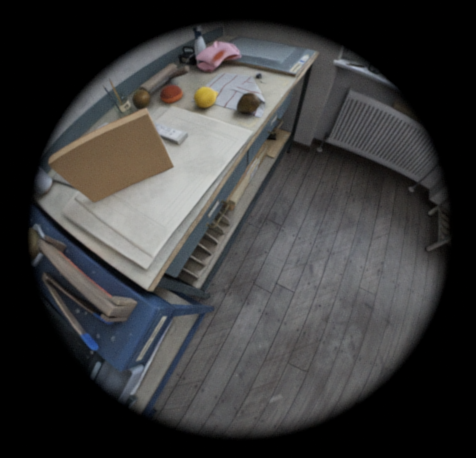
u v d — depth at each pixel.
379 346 1.109
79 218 0.513
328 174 1.684
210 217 0.659
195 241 0.631
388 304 1.218
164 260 0.475
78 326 0.396
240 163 0.697
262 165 1.436
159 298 0.556
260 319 1.219
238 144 0.605
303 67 0.862
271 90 0.768
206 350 1.149
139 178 0.543
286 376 1.074
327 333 1.167
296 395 1.027
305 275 1.327
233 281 1.323
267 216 1.524
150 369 0.893
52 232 0.517
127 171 0.501
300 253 1.393
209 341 1.171
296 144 1.794
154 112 0.700
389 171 1.646
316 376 1.065
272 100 0.735
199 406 1.010
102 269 0.470
